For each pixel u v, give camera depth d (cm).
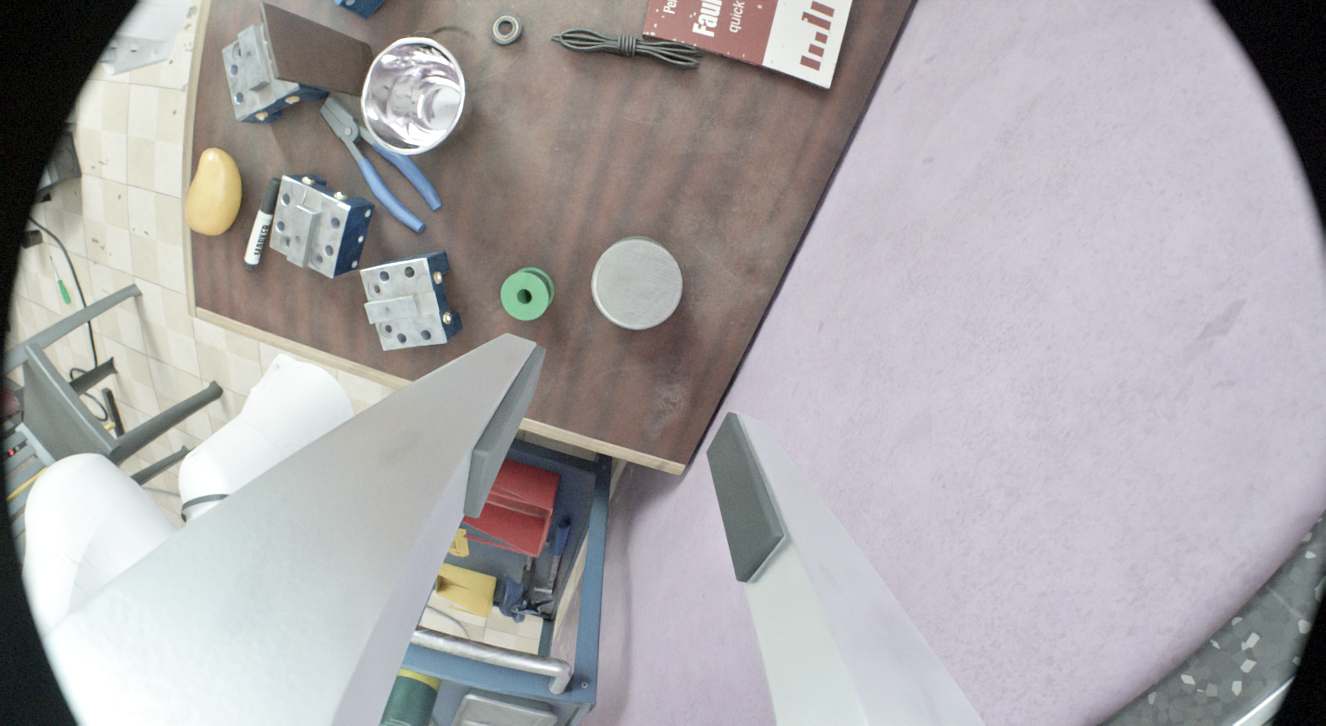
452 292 45.8
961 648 15.9
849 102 38.2
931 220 26.4
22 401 71.6
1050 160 16.9
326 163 36.0
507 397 5.2
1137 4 10.5
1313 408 5.3
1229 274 8.3
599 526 73.2
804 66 35.6
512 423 5.4
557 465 84.5
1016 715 12.1
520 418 6.3
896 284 28.9
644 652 55.6
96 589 16.0
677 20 32.8
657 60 34.9
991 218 20.9
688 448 59.7
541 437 117.3
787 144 40.5
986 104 22.1
